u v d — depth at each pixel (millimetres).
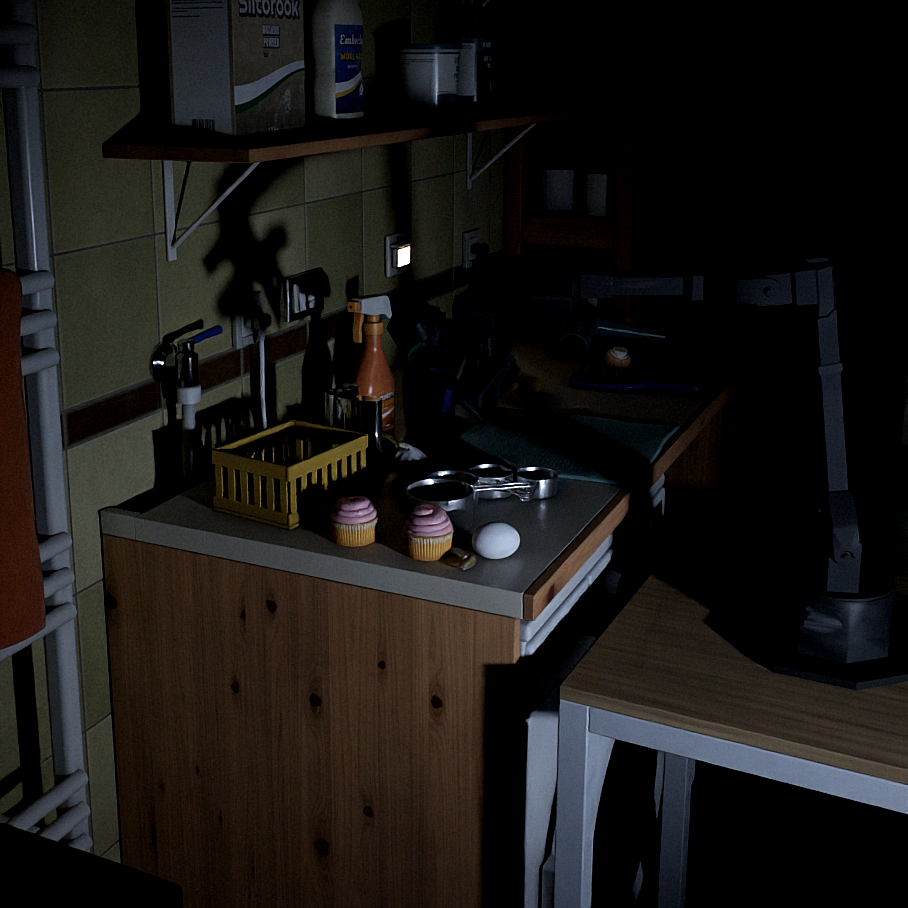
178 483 1789
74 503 1590
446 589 1416
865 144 2925
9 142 1322
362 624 1479
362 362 1926
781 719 1246
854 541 1327
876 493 4109
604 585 1650
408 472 1733
